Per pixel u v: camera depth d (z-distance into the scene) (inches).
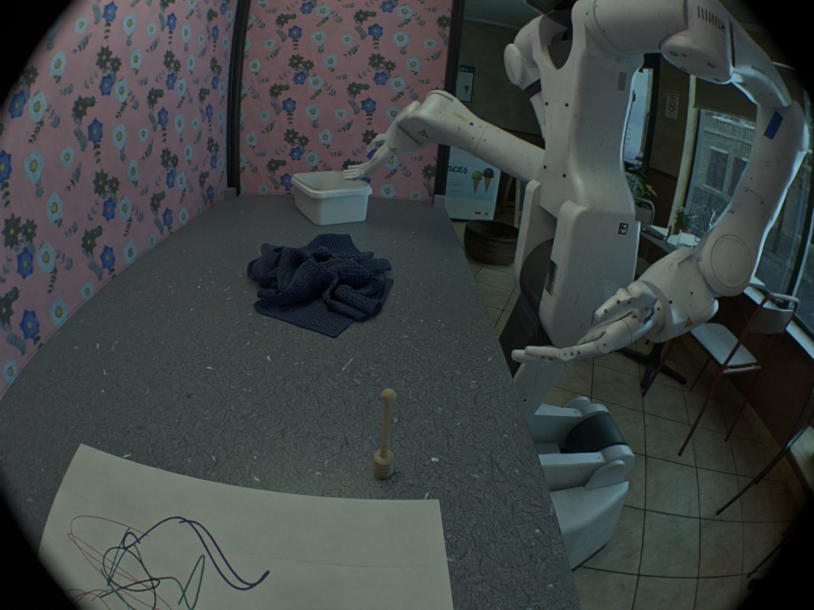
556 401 63.84
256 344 20.36
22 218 13.02
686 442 49.01
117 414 13.69
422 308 25.64
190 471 12.24
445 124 27.78
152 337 19.46
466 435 15.98
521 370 25.18
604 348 13.15
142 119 25.43
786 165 10.45
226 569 8.97
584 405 37.65
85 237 20.94
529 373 25.28
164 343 19.17
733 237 12.67
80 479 9.74
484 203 149.93
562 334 22.25
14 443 8.96
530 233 25.38
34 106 10.79
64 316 18.93
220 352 19.28
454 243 37.67
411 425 16.32
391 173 50.55
